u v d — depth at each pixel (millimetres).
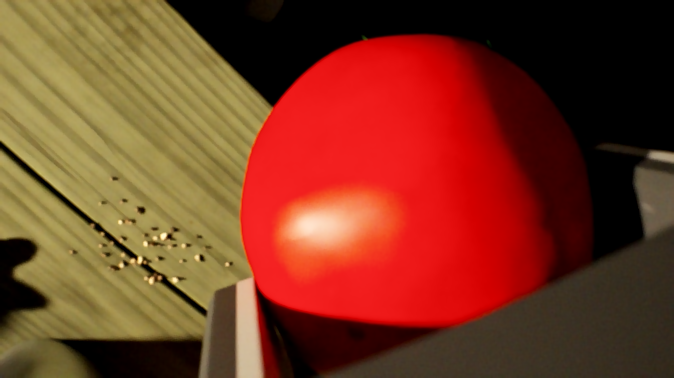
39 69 320
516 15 1198
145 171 356
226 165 367
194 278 386
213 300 96
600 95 1316
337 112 84
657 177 81
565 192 79
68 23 316
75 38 320
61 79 325
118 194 356
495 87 81
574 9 1227
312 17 1099
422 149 74
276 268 85
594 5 1236
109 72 332
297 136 86
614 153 98
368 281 77
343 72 89
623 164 91
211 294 393
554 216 77
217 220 377
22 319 365
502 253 74
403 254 74
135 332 388
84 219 356
